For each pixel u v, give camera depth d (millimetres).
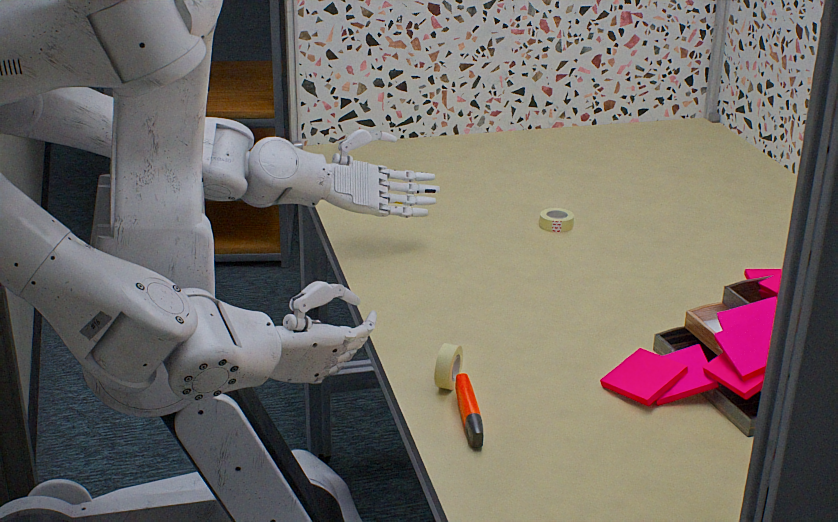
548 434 1333
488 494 1230
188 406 1413
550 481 1251
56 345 2920
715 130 2310
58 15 986
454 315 1594
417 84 2208
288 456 1568
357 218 1895
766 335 1366
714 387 1380
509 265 1739
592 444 1315
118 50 1003
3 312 2120
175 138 1279
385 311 1603
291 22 2085
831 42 454
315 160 1657
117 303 1063
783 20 2080
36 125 1501
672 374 1394
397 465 2469
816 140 472
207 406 1419
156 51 1007
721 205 1957
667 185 2038
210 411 1423
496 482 1249
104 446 2521
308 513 1539
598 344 1524
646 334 1549
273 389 2741
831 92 454
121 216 1259
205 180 1591
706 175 2084
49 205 3744
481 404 1390
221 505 1503
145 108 1250
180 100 1252
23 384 2429
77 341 1082
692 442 1319
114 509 1616
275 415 2640
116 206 1261
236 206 3581
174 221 1274
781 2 2080
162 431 2577
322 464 1833
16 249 1053
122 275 1084
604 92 2307
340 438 2559
